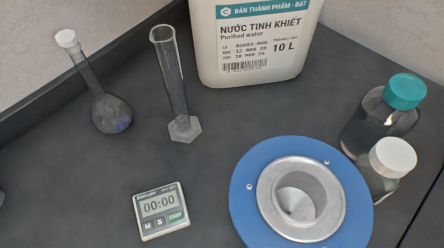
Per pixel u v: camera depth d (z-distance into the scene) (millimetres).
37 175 578
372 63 721
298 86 687
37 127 630
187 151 603
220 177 576
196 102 664
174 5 732
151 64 718
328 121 640
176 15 754
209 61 608
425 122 639
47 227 531
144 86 685
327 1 811
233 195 313
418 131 628
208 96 672
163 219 518
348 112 651
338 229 297
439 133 626
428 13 673
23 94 593
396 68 713
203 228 529
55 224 534
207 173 580
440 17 664
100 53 653
